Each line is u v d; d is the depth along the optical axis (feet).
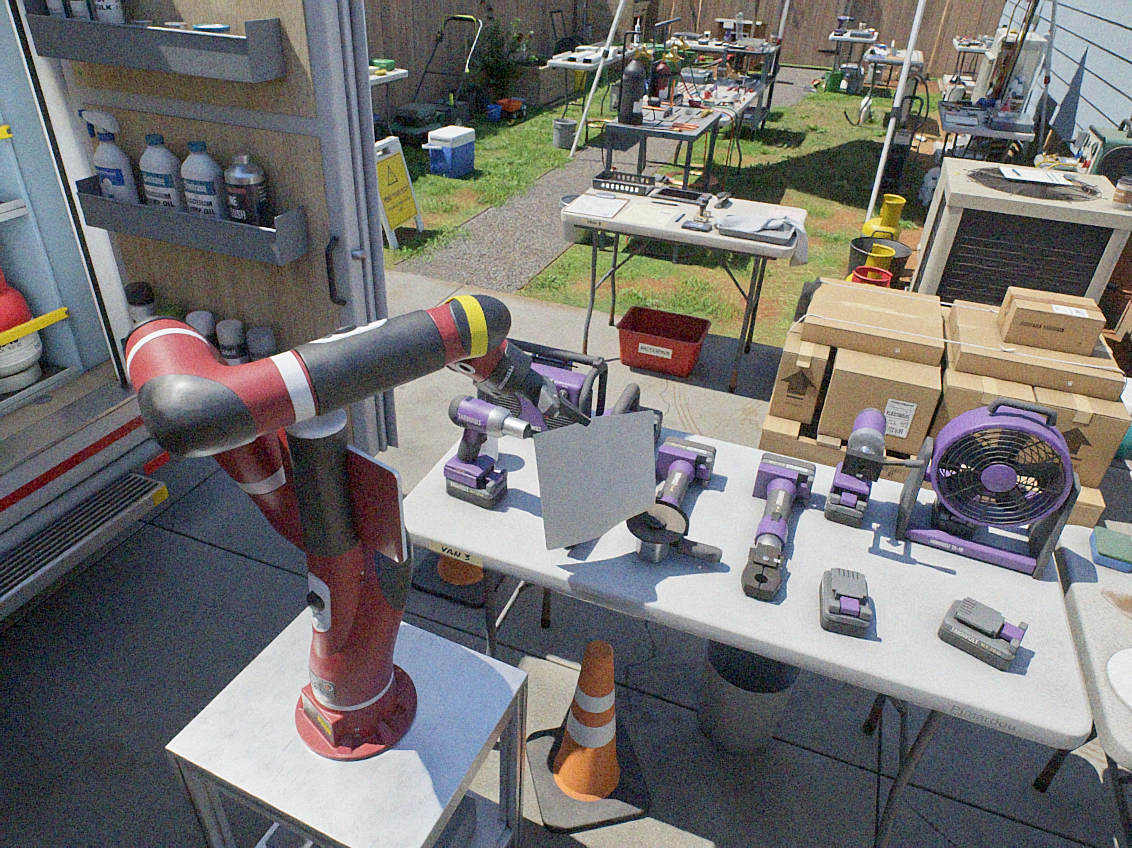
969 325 10.184
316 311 6.225
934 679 4.260
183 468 9.612
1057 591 4.893
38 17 5.372
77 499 7.229
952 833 6.046
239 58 4.954
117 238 6.652
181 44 5.062
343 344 3.211
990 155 23.325
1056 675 4.320
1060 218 11.096
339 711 4.151
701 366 12.493
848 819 6.107
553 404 4.091
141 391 3.013
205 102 5.630
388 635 4.011
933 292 12.230
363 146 5.641
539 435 4.332
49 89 6.375
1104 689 4.254
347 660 3.975
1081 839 6.051
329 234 5.807
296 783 4.069
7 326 7.244
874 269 12.774
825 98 34.582
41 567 6.538
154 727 6.538
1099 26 20.378
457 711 4.485
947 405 9.481
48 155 7.179
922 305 10.690
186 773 4.259
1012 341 9.739
